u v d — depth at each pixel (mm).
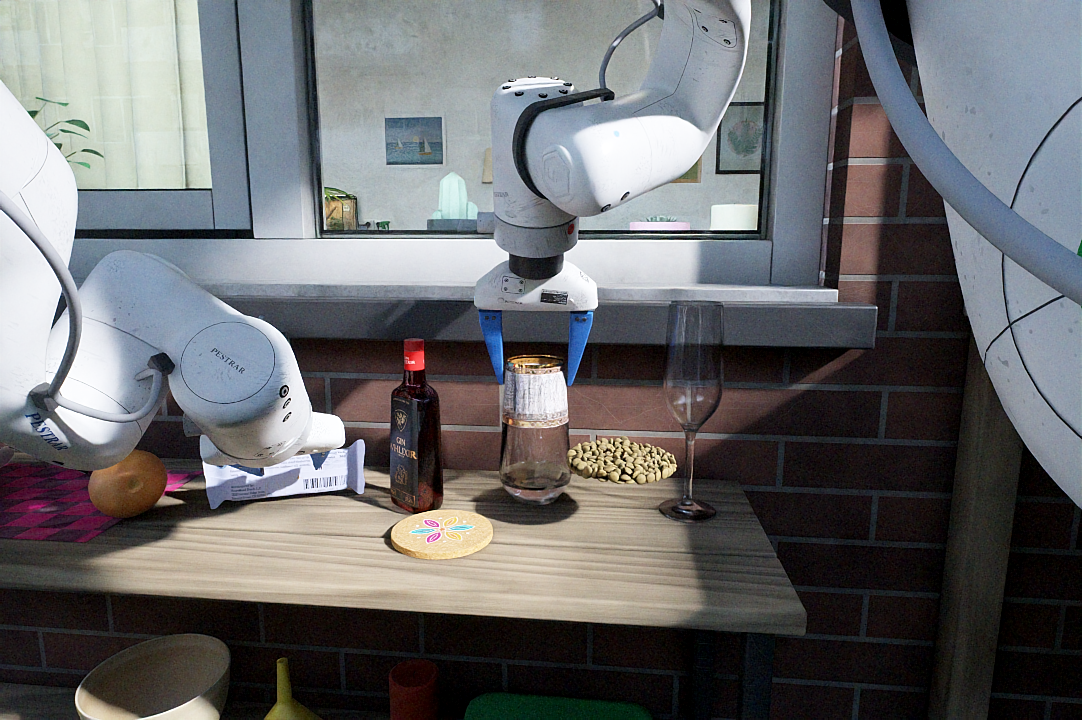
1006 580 791
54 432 352
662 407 800
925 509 787
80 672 955
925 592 804
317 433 573
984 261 112
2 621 954
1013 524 779
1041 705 813
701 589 545
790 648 834
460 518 664
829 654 830
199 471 812
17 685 945
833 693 839
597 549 614
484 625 874
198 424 425
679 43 489
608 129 462
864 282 751
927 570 799
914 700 829
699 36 467
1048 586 787
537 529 655
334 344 830
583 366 801
